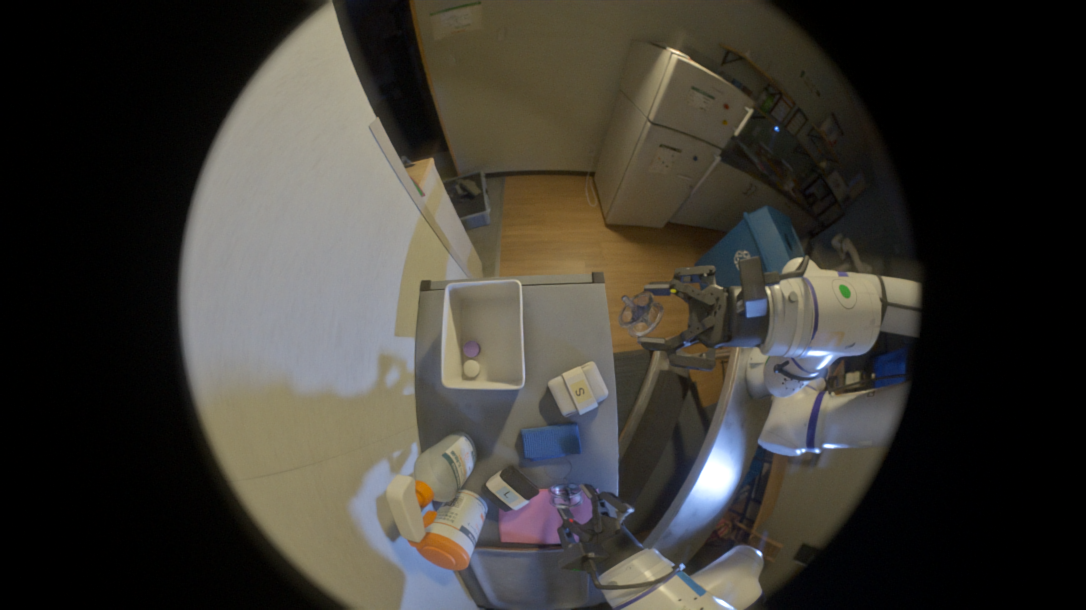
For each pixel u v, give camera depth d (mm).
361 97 120
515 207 1571
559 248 1472
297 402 87
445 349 302
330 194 141
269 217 60
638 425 989
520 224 1521
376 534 90
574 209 1593
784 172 1055
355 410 175
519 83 865
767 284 121
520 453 317
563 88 919
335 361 161
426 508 234
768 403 445
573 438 320
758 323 149
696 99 494
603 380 367
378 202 244
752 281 123
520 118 1140
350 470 122
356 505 96
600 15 375
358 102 121
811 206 924
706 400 1175
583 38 550
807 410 182
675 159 874
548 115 1131
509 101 993
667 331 1326
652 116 656
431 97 2559
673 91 495
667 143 784
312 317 132
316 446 90
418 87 1550
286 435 56
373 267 251
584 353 382
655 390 1029
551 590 163
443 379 281
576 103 1034
